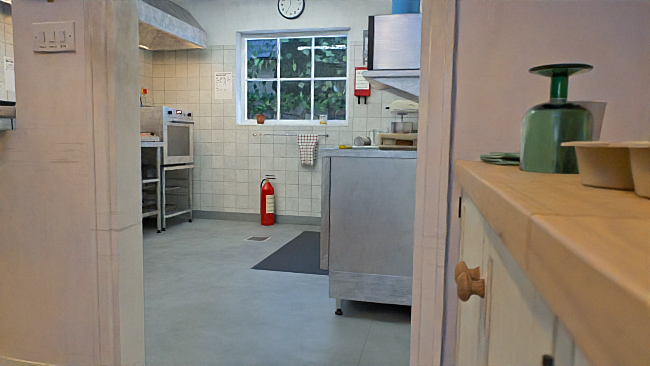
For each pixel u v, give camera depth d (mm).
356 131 4980
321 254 2486
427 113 1161
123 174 1426
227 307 2605
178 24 4483
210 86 5315
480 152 1157
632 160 377
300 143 5056
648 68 1059
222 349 2084
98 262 1414
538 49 1107
